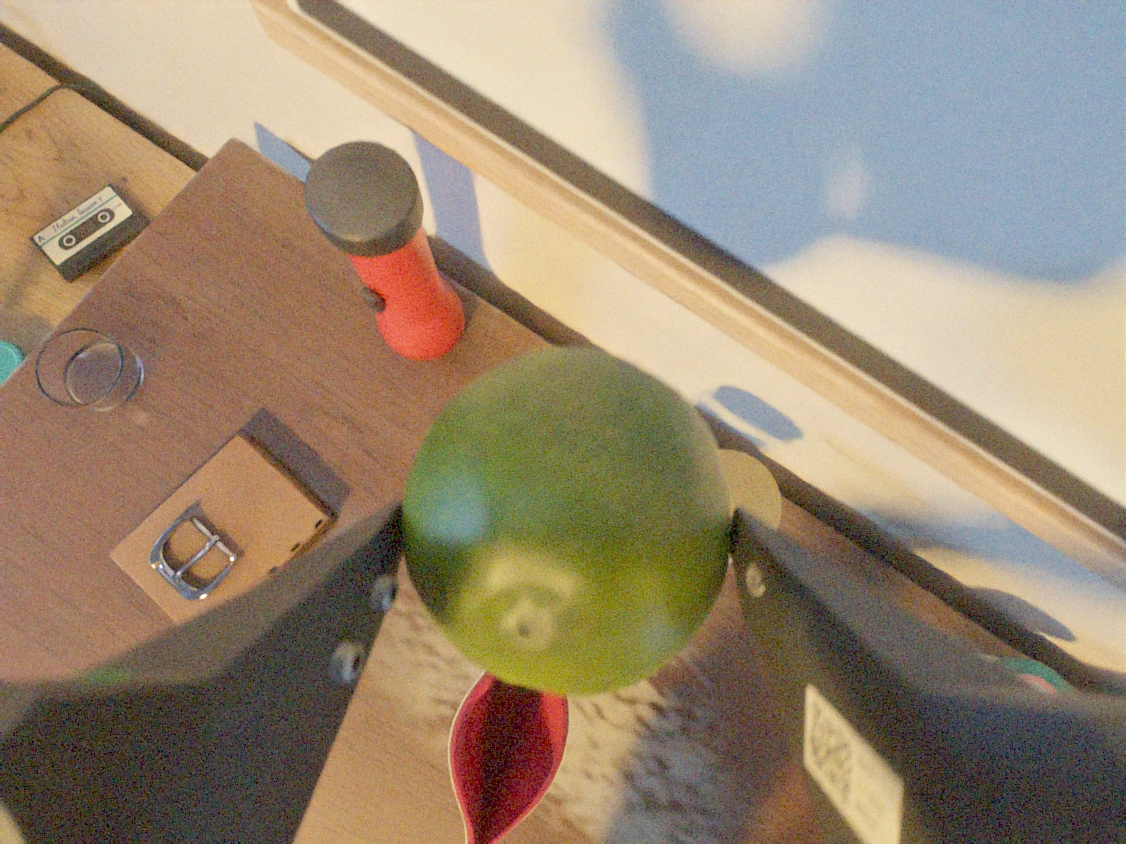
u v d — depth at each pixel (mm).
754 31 153
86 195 645
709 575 106
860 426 336
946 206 164
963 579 451
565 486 95
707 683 413
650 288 339
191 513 389
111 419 412
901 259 190
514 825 300
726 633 420
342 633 98
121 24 468
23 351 585
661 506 97
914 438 265
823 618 87
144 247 437
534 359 116
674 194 228
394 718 392
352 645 98
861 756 79
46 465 403
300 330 435
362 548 103
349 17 251
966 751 62
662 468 100
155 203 650
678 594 100
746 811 399
